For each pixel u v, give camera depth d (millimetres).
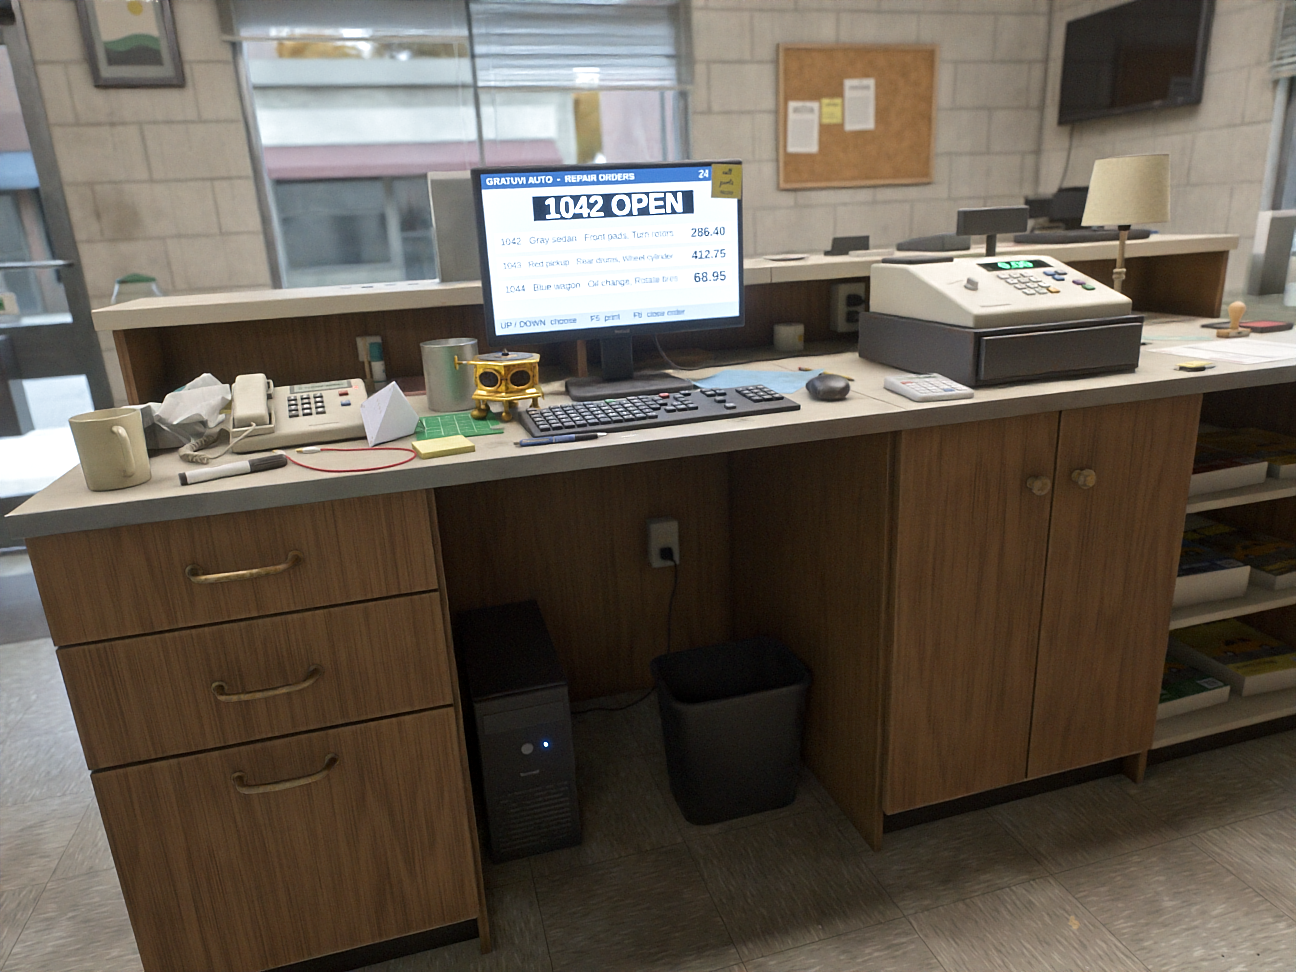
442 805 1333
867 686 1580
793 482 1784
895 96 3888
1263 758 1857
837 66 3778
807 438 1311
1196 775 1813
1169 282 2279
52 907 1608
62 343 3398
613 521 2102
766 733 1696
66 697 2364
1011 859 1607
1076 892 1522
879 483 1447
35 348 3377
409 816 1322
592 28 3446
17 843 1788
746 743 1690
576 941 1472
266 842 1269
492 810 1607
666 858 1653
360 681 1242
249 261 3360
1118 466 1524
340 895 1326
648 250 1573
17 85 3139
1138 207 1592
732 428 1287
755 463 1975
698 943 1455
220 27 3130
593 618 2158
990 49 3971
